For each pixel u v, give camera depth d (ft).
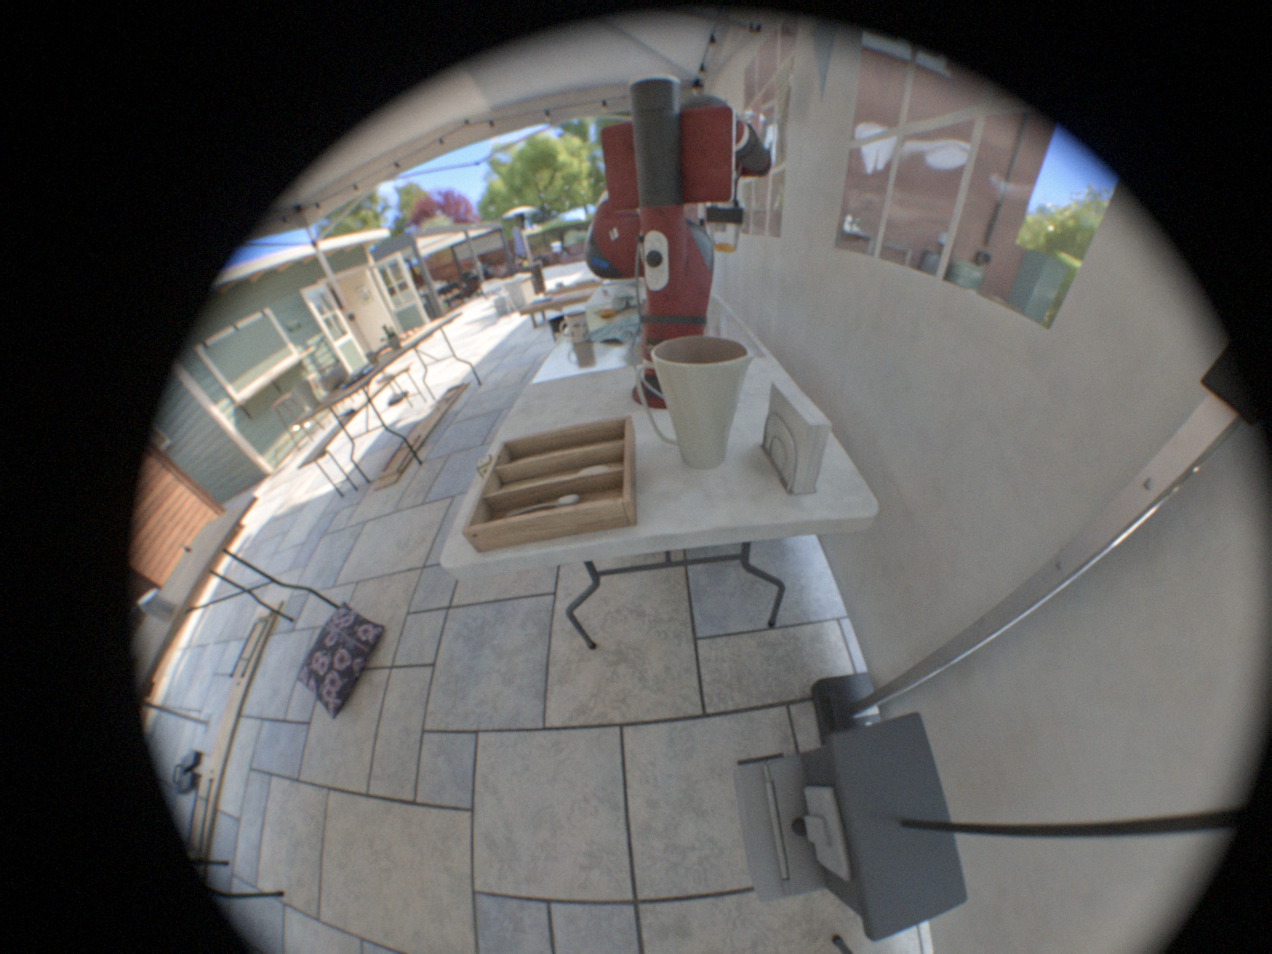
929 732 2.223
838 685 3.356
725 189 1.126
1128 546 0.764
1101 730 0.879
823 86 1.012
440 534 4.979
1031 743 1.282
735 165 1.941
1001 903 1.237
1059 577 0.983
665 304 1.653
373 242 9.958
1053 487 1.091
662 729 3.352
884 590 2.782
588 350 3.036
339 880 2.014
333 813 2.447
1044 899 0.960
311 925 1.578
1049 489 1.116
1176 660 0.574
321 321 8.499
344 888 1.978
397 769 2.904
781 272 3.375
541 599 4.221
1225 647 0.397
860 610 3.272
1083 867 0.812
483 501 1.524
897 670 2.678
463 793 2.863
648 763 3.159
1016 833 0.384
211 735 2.512
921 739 0.866
